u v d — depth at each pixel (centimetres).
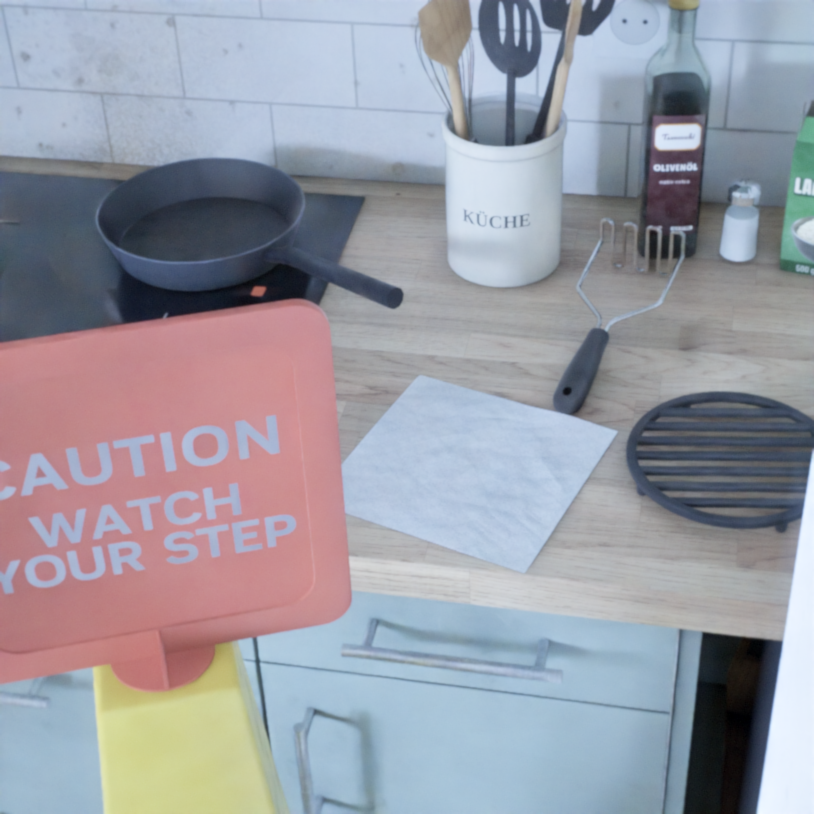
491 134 160.2
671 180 155.5
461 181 153.1
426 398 144.0
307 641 140.8
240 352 88.8
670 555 126.1
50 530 93.5
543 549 127.3
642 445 135.5
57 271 163.2
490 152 148.8
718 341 149.6
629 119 166.3
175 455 92.2
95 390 88.3
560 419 140.2
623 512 130.5
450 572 126.3
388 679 141.7
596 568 125.2
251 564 98.6
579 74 164.3
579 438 138.4
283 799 119.2
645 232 159.6
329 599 101.5
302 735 142.2
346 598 101.8
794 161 151.3
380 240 166.8
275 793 110.1
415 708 143.3
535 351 149.5
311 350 89.5
